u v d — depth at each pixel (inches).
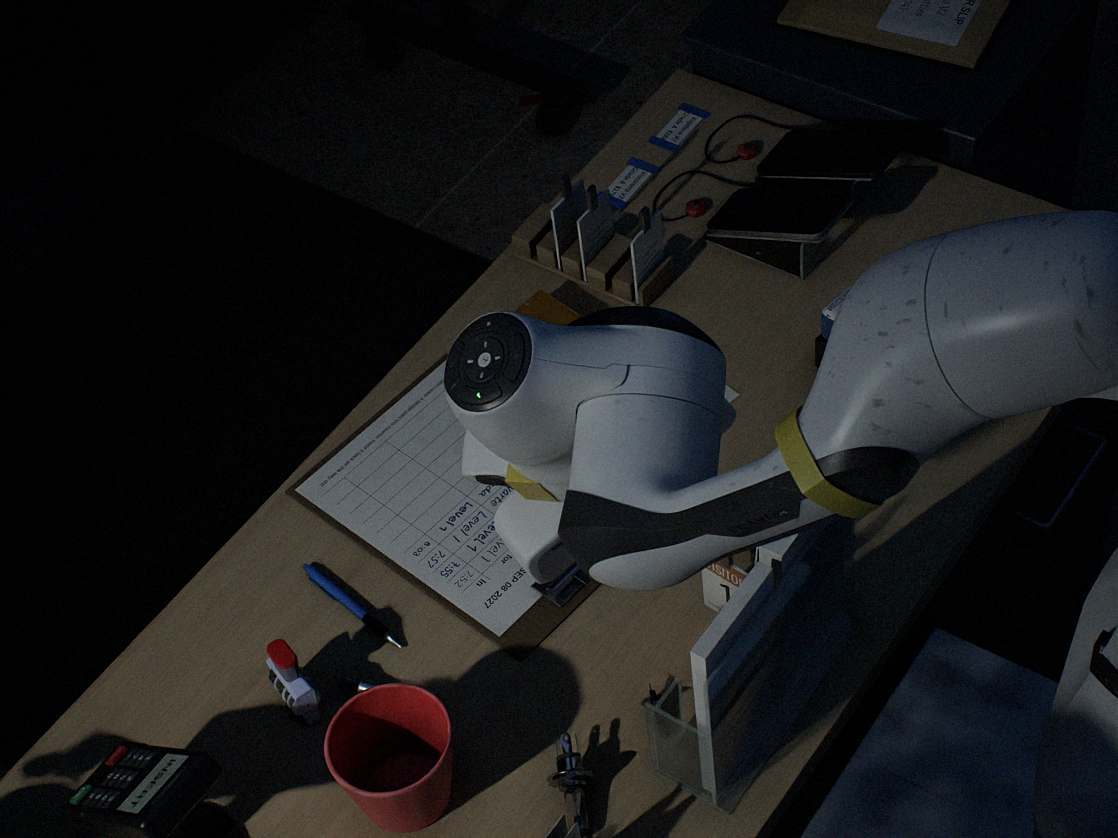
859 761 65.63
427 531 72.89
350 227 138.74
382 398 77.72
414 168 142.60
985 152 83.44
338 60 151.75
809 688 66.87
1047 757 49.33
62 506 124.61
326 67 151.35
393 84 149.12
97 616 118.65
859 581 69.52
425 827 64.98
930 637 68.52
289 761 67.22
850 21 86.06
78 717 69.35
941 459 72.69
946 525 70.70
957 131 81.51
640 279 78.44
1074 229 40.23
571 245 80.42
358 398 127.97
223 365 131.25
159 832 58.52
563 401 49.56
